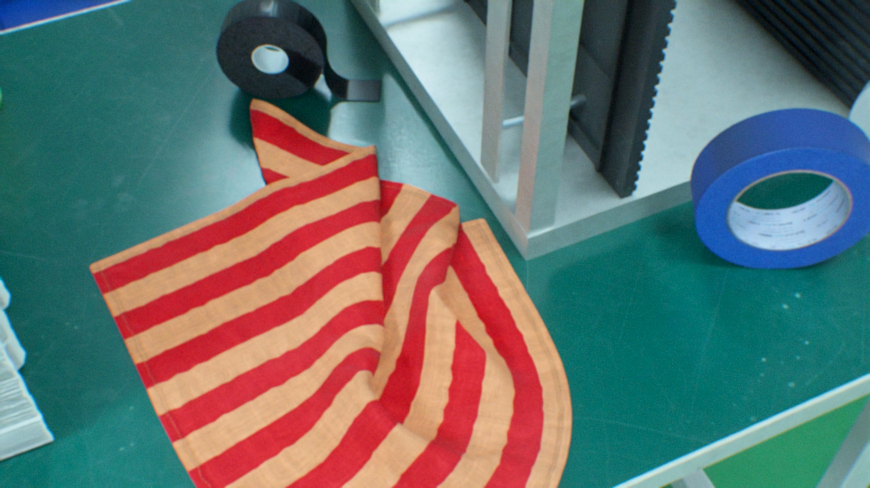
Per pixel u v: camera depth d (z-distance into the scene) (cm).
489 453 65.5
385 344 71.3
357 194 78.4
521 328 72.2
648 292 74.4
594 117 76.2
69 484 64.8
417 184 80.9
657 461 65.9
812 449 151.0
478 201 79.8
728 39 88.2
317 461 65.6
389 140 83.9
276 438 66.7
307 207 77.9
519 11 81.9
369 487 64.5
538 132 66.8
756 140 68.1
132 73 88.9
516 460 65.6
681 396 68.9
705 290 74.5
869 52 78.3
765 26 88.4
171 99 86.9
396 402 68.4
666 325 72.6
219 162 82.3
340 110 86.1
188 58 90.2
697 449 66.5
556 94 64.8
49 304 73.5
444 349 68.5
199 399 68.5
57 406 68.3
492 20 68.0
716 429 67.4
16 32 92.3
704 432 67.2
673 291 74.4
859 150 67.7
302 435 66.6
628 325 72.5
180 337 71.6
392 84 88.2
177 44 91.3
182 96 87.1
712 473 148.6
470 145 80.1
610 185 77.4
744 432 67.2
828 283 74.9
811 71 85.0
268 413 67.9
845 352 71.2
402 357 70.5
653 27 64.9
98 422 67.5
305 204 78.2
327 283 73.0
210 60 90.0
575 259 76.3
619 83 71.2
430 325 69.3
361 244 74.5
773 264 75.3
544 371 70.0
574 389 69.2
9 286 74.5
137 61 89.9
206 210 79.1
